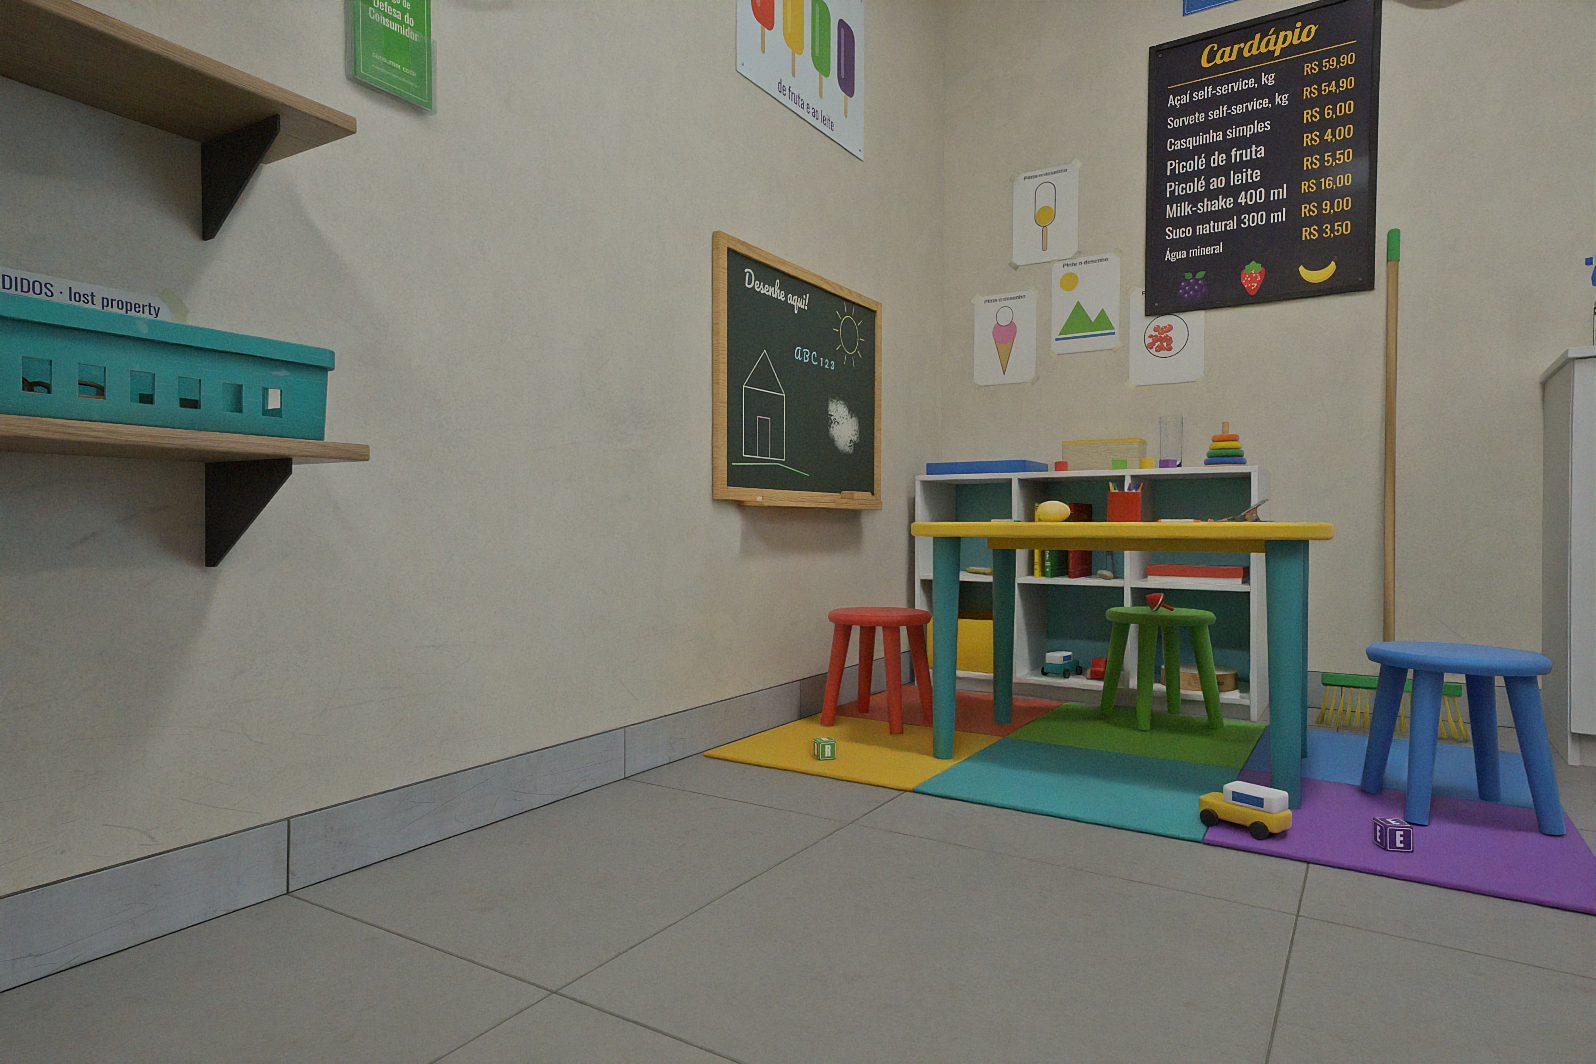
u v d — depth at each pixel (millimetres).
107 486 1101
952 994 1002
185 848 1168
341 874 1341
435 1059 885
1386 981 1046
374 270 1383
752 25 2197
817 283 2423
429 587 1464
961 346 3140
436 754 1478
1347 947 1127
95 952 1091
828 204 2512
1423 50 2466
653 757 1906
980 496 3096
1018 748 2053
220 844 1201
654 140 1910
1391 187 2501
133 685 1125
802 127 2396
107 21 930
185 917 1169
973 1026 939
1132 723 2322
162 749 1151
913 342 2978
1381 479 2512
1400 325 2490
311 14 1305
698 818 1589
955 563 1947
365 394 1371
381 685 1396
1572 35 2313
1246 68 2679
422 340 1451
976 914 1205
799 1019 950
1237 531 1624
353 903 1241
